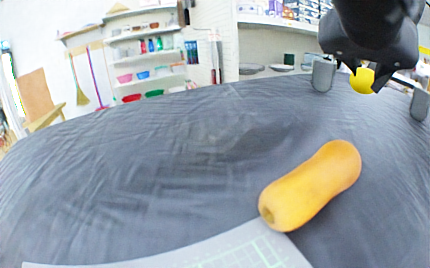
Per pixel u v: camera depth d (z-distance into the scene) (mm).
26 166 210
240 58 1066
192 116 360
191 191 182
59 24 1618
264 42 1075
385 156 181
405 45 57
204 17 785
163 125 332
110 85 2388
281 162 213
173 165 224
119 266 98
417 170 129
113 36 1877
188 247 121
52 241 101
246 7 672
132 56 2186
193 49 999
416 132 212
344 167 125
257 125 306
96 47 2085
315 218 132
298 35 1150
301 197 110
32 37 1432
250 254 111
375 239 87
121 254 111
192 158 235
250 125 308
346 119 302
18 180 170
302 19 884
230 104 406
